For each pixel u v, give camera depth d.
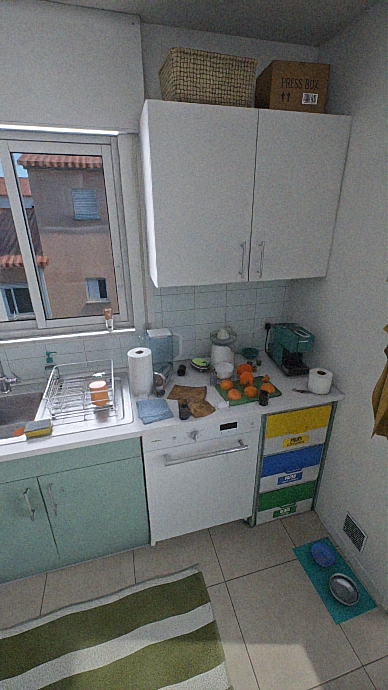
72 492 1.383
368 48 1.221
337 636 1.371
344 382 1.558
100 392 1.420
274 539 1.775
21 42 1.169
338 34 1.359
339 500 1.701
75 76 1.247
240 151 1.259
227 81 1.200
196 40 1.347
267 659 1.302
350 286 1.448
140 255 1.613
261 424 1.537
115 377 1.731
